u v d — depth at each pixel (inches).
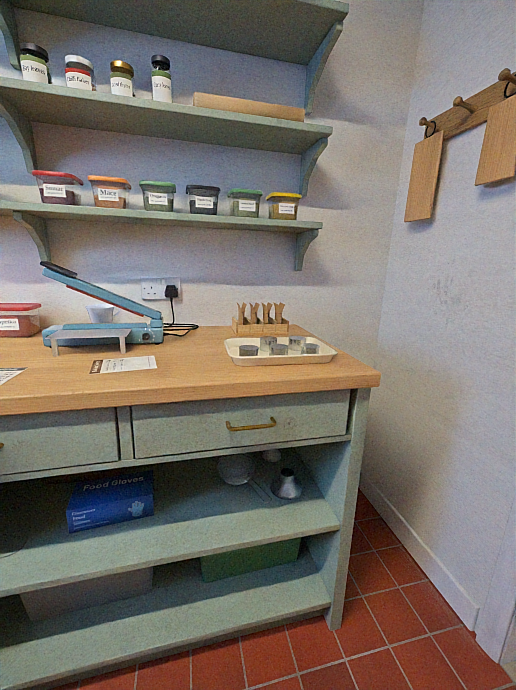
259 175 45.97
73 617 36.52
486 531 38.36
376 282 55.10
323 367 31.57
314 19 35.44
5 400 23.11
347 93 45.99
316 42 39.04
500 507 36.53
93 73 35.54
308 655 37.51
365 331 57.15
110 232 43.28
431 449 46.35
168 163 42.82
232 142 42.39
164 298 46.90
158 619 36.50
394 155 50.02
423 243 46.52
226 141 42.11
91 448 26.35
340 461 35.47
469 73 38.66
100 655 33.17
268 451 47.10
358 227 51.68
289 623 40.68
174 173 43.29
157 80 35.92
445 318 43.07
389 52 45.94
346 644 38.70
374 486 60.00
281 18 35.42
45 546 32.17
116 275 44.85
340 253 52.10
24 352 33.52
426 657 37.76
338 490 36.19
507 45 34.27
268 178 46.38
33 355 32.61
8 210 34.55
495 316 36.26
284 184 47.14
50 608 35.93
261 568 42.39
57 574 29.42
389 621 41.31
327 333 55.39
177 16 35.64
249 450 30.27
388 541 53.05
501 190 35.19
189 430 28.07
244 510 37.38
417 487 49.47
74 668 32.16
